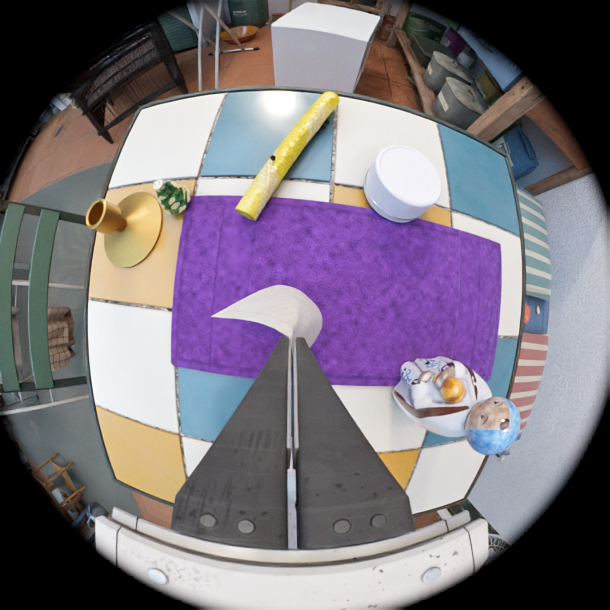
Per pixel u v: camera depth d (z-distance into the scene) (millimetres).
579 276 422
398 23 669
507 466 604
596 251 310
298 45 579
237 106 255
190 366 255
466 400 159
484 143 267
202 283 254
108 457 258
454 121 668
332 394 84
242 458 60
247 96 255
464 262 263
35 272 292
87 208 935
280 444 66
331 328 259
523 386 486
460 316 263
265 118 257
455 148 265
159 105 251
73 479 939
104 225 188
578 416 314
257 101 256
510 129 558
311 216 256
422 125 263
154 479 258
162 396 258
